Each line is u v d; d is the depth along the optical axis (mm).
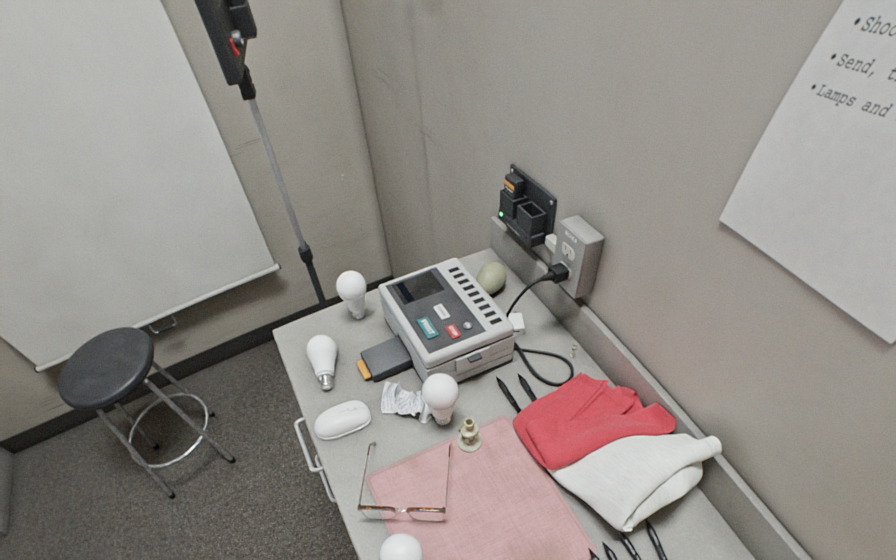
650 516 691
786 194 411
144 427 1999
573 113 626
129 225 1433
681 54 448
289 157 1554
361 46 1254
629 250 653
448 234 1296
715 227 500
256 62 1292
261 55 1283
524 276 959
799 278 435
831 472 488
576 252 716
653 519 688
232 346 2106
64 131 1180
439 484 753
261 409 1973
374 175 1721
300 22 1260
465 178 1039
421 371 826
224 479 1815
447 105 954
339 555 1610
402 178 1442
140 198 1385
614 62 524
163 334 1897
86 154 1236
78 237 1391
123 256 1501
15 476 1943
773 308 475
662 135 509
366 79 1336
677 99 472
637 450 638
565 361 852
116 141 1242
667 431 704
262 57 1288
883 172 346
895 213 349
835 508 500
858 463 455
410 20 932
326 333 958
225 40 698
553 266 760
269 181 1592
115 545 1714
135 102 1193
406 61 1036
